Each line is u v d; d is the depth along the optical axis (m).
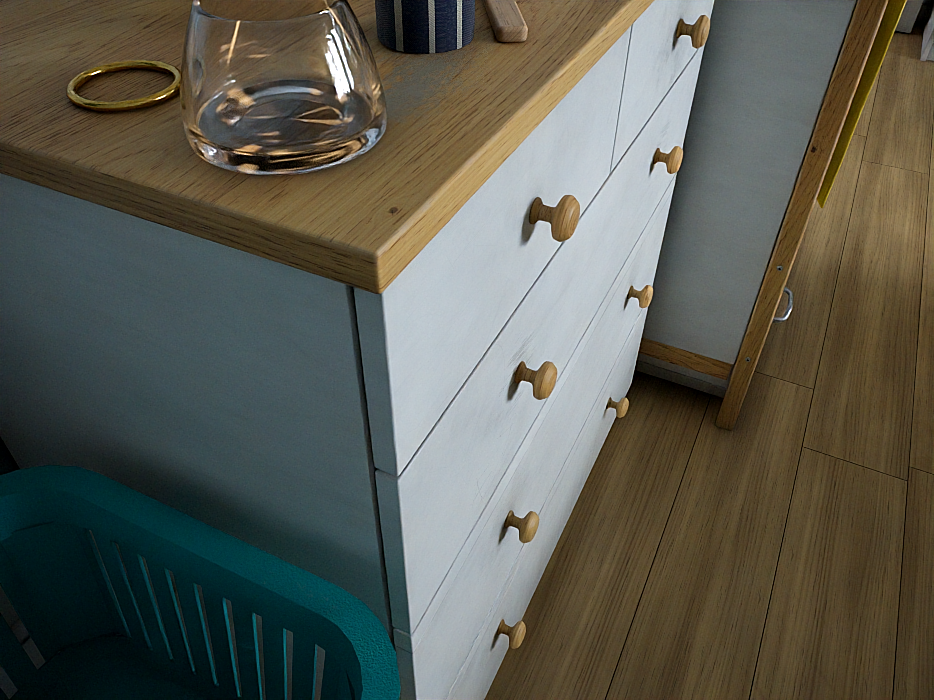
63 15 0.559
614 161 0.749
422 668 0.667
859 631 1.197
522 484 0.818
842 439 1.493
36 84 0.469
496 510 0.743
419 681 0.671
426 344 0.445
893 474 1.430
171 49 0.513
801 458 1.457
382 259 0.344
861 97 1.157
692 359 1.473
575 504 1.372
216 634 0.582
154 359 0.510
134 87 0.467
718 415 1.496
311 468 0.506
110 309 0.495
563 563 1.282
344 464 0.484
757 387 1.598
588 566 1.278
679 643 1.179
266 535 0.604
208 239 0.385
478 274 0.490
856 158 2.345
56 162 0.402
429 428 0.494
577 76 0.527
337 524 0.538
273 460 0.522
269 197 0.374
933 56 2.922
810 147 1.109
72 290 0.502
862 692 1.126
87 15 0.559
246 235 0.369
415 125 0.433
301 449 0.496
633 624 1.202
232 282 0.418
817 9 1.003
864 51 1.003
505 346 0.597
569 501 1.186
